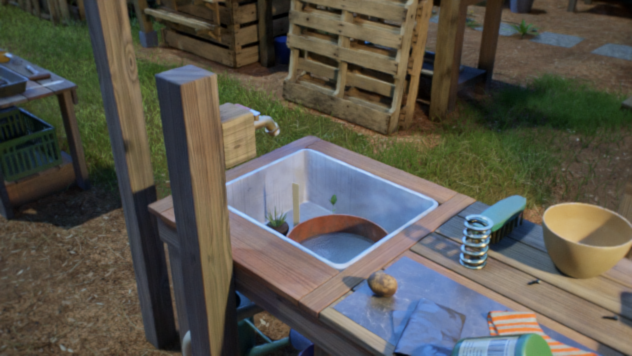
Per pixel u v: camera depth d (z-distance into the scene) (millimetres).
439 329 1220
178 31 6040
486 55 4611
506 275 1395
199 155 1266
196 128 1237
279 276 1395
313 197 2039
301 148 1981
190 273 1435
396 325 1245
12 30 6371
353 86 4419
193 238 1362
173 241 1666
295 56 4608
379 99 4349
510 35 6177
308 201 2059
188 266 1429
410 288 1353
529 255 1462
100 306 2615
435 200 1691
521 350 986
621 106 4308
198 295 1447
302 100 4554
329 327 1295
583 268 1330
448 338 1203
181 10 5548
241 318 1721
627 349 1197
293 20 4441
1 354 2384
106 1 1762
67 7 6477
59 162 3436
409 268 1416
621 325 1254
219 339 1515
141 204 2088
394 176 1810
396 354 1174
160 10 5528
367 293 1338
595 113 4409
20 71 3378
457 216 1615
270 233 1549
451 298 1323
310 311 1304
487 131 4138
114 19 1796
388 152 3783
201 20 5247
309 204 2048
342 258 1756
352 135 4026
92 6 1773
